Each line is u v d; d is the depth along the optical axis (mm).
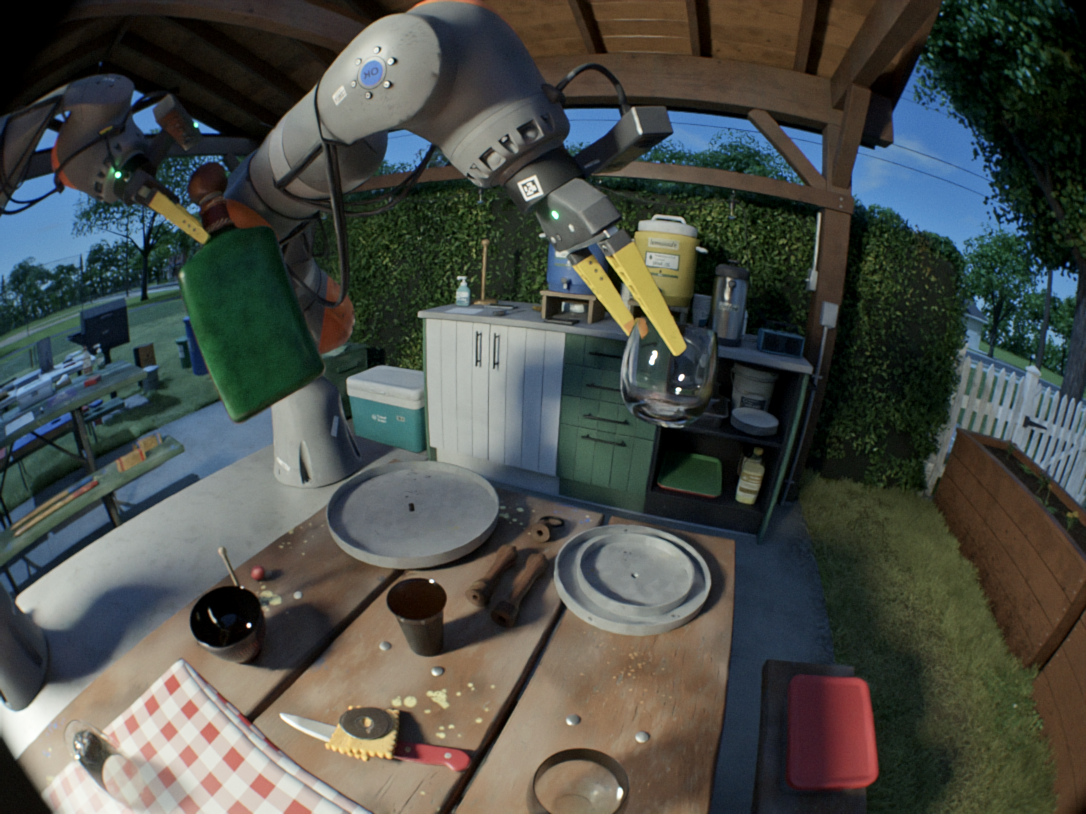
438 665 449
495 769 327
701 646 503
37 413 783
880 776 694
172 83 1460
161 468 1921
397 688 405
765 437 1841
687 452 2467
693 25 1382
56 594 301
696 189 2424
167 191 287
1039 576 940
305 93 2157
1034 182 2180
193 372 3657
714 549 705
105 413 1603
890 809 562
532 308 2278
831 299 1849
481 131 266
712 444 2404
